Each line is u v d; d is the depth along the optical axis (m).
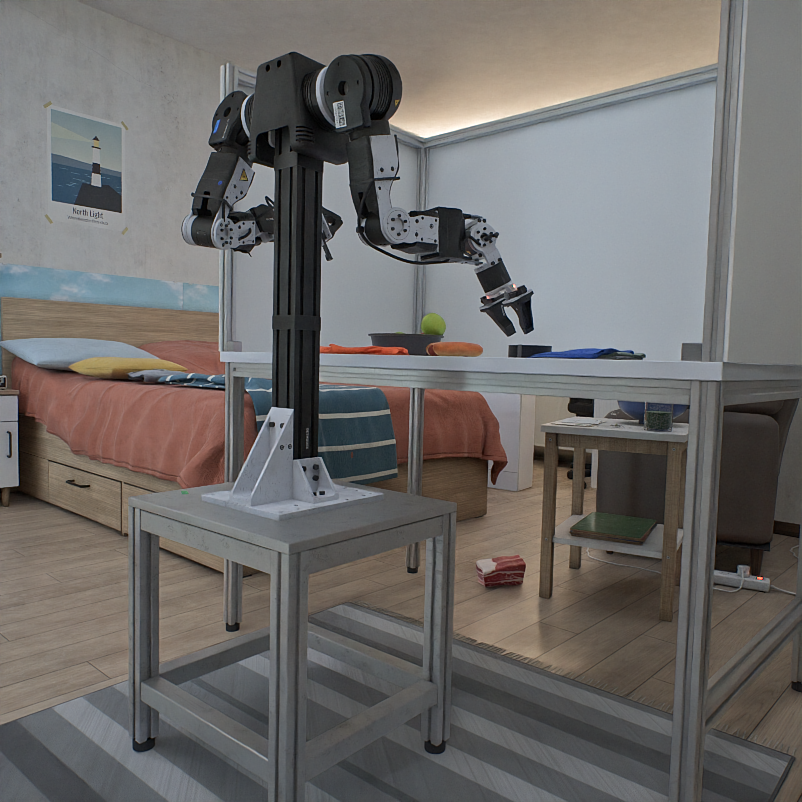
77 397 2.999
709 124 1.722
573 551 2.489
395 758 1.272
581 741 1.346
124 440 2.661
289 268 1.210
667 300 1.807
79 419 2.951
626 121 1.866
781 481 3.079
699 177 1.743
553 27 3.816
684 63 4.228
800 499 3.030
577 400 4.174
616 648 1.804
